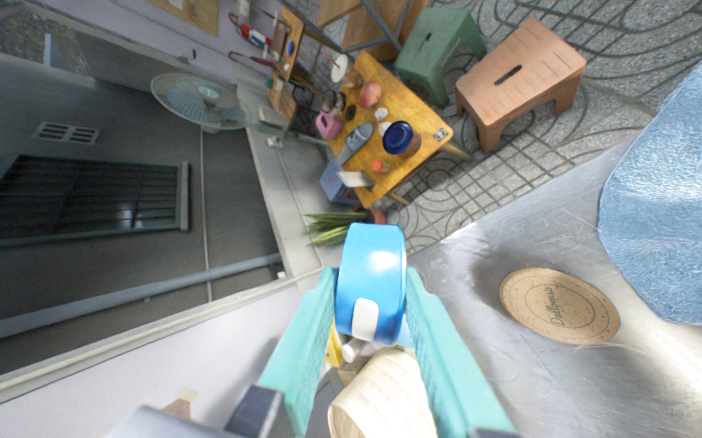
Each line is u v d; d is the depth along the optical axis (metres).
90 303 0.808
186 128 2.009
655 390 0.128
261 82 2.135
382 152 0.611
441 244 0.269
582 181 0.153
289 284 0.764
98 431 0.321
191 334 0.489
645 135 0.123
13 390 0.297
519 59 0.439
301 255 0.894
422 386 0.277
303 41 1.881
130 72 1.793
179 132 1.912
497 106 0.490
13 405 0.289
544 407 0.183
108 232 1.044
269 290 0.687
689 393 0.117
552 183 0.169
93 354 0.366
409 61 0.691
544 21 0.537
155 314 0.976
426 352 0.051
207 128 0.846
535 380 0.188
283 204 1.043
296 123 1.909
